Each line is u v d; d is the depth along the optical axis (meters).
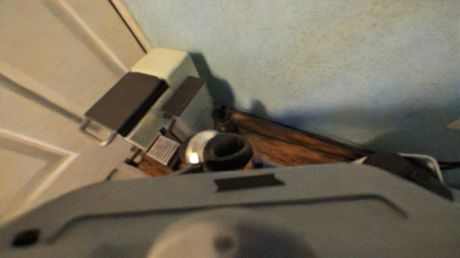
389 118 0.371
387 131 0.404
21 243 0.051
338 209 0.063
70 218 0.067
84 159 0.605
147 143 0.420
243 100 0.616
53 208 0.071
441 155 0.384
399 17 0.231
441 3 0.202
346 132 0.480
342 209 0.063
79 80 0.513
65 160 0.563
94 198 0.081
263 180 0.086
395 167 0.254
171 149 0.578
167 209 0.069
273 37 0.349
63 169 0.559
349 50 0.297
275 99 0.517
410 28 0.234
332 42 0.300
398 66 0.280
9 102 0.406
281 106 0.531
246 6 0.323
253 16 0.333
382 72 0.300
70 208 0.074
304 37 0.317
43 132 0.481
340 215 0.060
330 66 0.339
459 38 0.219
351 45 0.289
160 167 0.606
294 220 0.059
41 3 0.398
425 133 0.358
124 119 0.349
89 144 0.602
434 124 0.332
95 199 0.080
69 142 0.546
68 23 0.452
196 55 0.531
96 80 0.553
